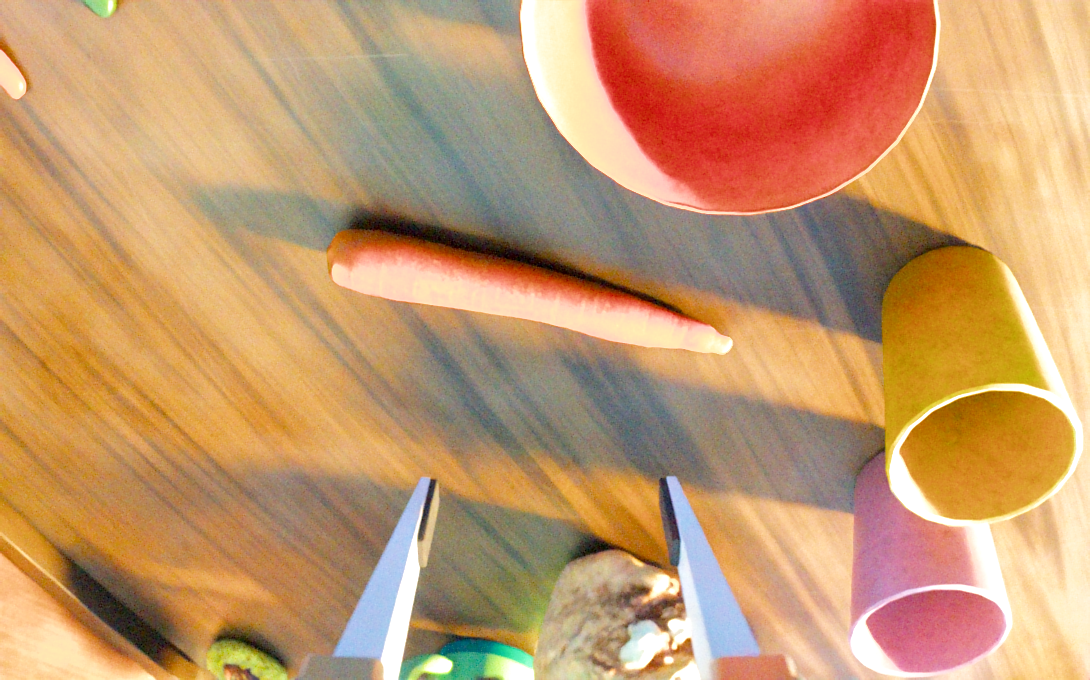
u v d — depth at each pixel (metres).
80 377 0.522
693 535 0.225
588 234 0.407
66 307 0.488
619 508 0.512
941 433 0.381
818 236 0.389
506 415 0.482
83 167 0.427
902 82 0.289
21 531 0.630
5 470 0.599
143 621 0.693
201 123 0.402
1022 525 0.475
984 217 0.369
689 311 0.424
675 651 0.471
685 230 0.398
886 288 0.399
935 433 0.381
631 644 0.466
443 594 0.590
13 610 0.625
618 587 0.493
